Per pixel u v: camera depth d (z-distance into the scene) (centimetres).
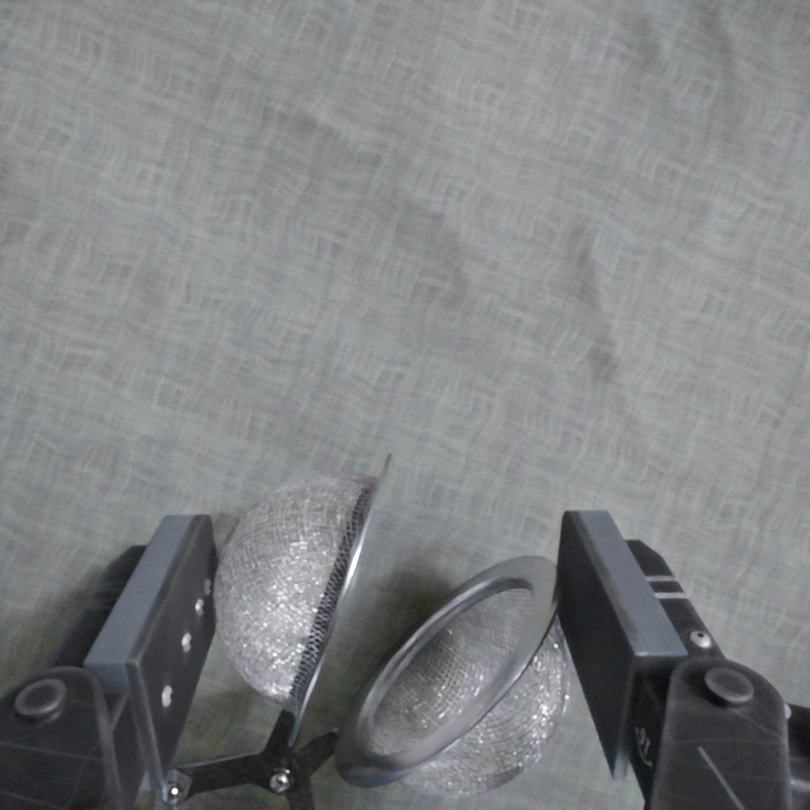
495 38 14.9
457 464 15.0
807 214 15.3
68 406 14.5
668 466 15.2
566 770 15.2
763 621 15.4
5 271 14.4
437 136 14.8
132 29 14.5
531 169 15.0
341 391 14.8
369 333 14.8
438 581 15.0
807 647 15.4
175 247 14.6
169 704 9.5
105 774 6.8
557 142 15.0
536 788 15.1
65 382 14.5
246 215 14.7
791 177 15.3
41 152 14.4
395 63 14.8
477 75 14.9
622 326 15.1
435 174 14.8
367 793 15.0
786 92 15.2
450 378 14.9
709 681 7.8
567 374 15.1
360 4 14.7
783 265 15.3
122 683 8.5
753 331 15.3
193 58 14.6
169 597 9.6
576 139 15.0
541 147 15.0
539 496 15.1
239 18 14.6
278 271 14.7
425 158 14.8
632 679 8.7
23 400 14.5
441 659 15.0
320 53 14.7
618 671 9.1
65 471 14.5
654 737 8.3
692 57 15.1
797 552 15.4
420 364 14.9
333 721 14.9
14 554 14.5
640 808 15.3
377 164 14.8
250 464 14.7
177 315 14.6
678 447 15.2
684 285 15.2
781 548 15.4
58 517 14.5
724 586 15.3
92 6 14.4
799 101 15.2
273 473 14.8
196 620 10.9
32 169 14.4
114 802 6.1
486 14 14.9
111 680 8.5
